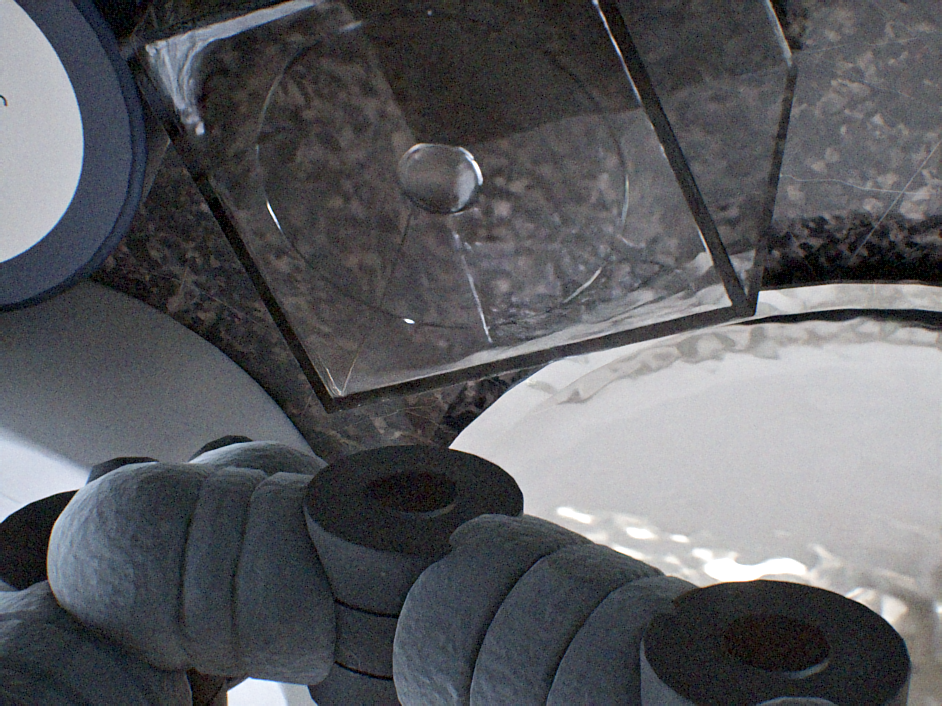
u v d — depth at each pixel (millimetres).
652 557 523
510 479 238
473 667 222
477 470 240
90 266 463
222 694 259
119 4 435
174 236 497
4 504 477
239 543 233
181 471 239
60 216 457
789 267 473
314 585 231
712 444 501
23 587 245
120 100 438
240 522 234
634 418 499
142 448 482
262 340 510
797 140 455
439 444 518
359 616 230
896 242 464
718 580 523
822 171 458
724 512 511
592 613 218
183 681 245
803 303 464
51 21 430
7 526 255
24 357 484
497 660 219
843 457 496
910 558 509
